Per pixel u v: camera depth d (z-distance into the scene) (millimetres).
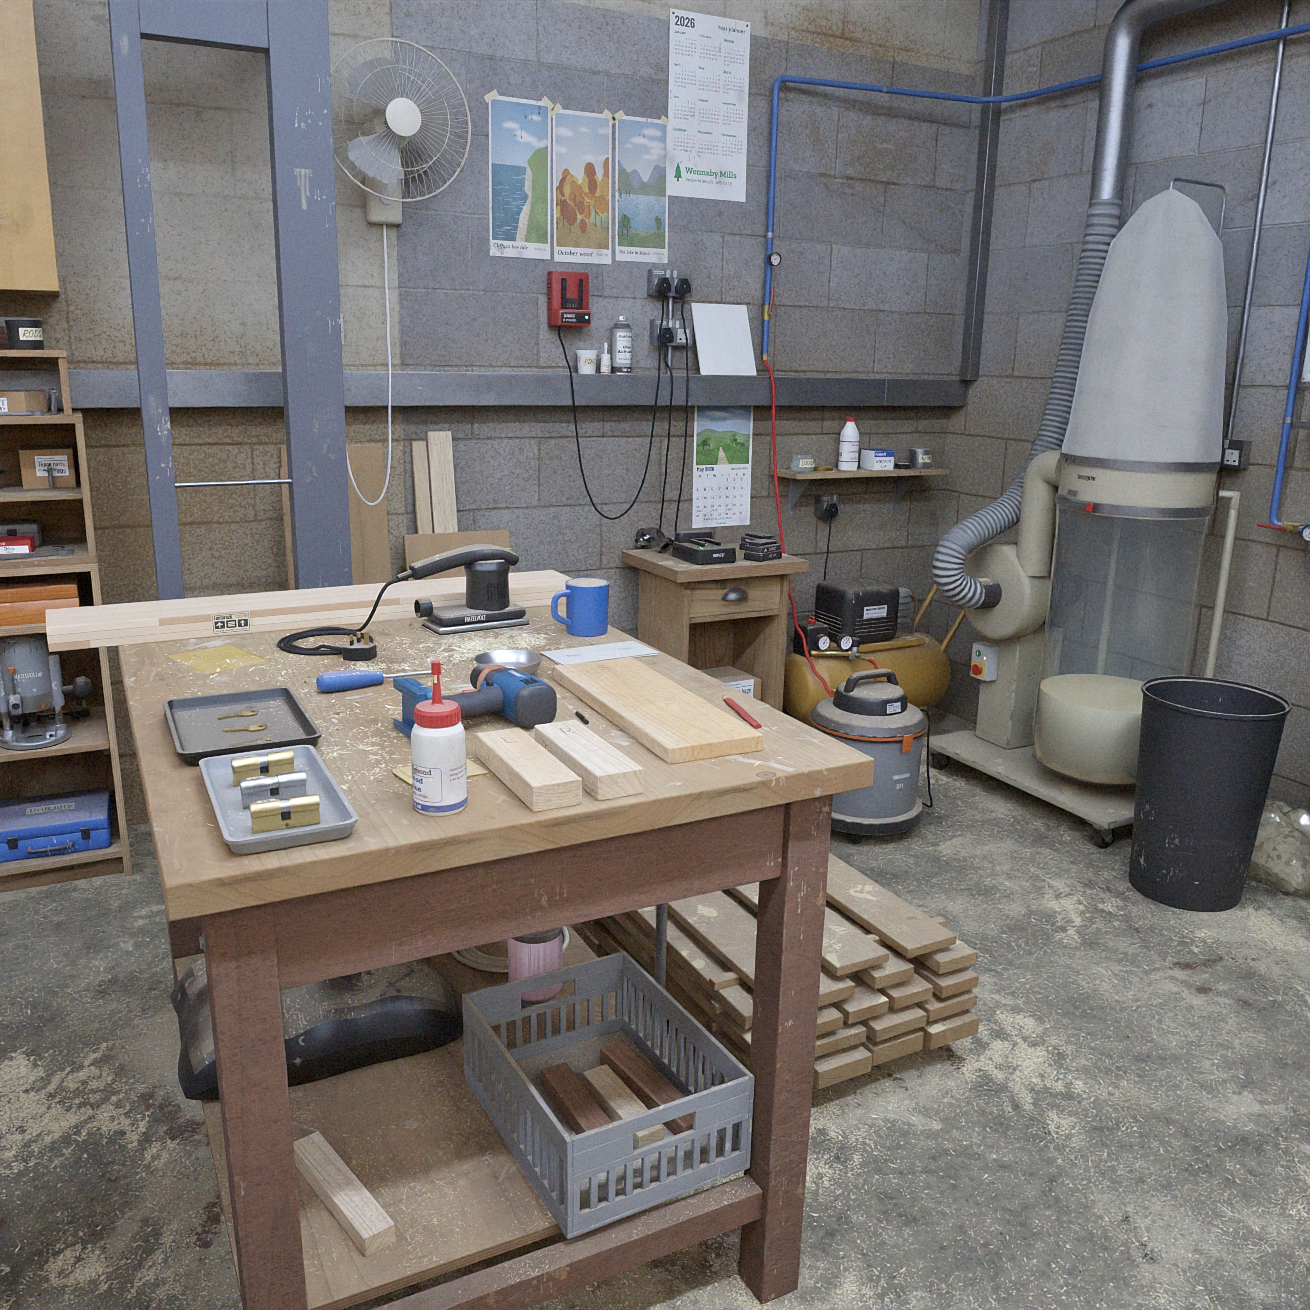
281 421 3226
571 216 3477
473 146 3290
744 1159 1626
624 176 3526
